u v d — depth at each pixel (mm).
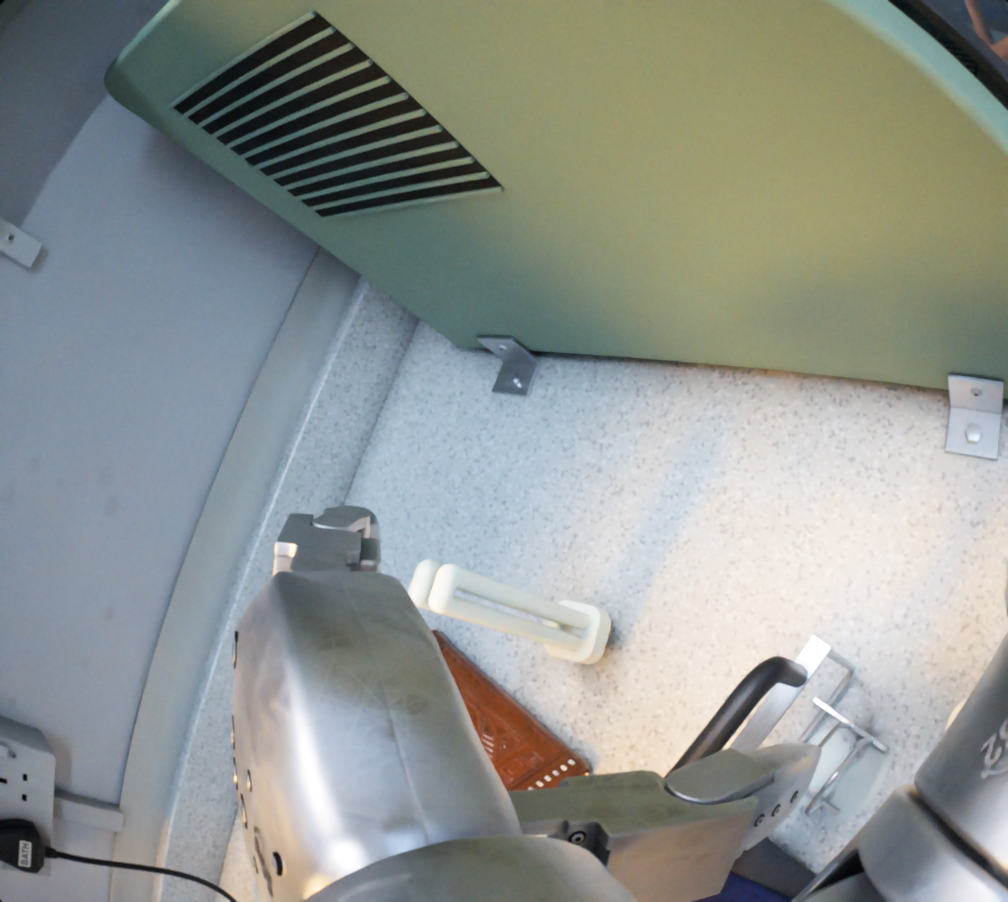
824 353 365
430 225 387
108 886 440
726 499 416
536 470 507
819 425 398
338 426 597
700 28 186
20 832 327
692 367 465
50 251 394
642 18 191
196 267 493
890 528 350
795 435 405
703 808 121
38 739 391
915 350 319
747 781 132
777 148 228
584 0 191
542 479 501
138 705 488
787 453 404
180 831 498
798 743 156
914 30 154
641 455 462
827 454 389
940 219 219
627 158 270
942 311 275
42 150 364
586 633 396
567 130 265
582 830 114
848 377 382
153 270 465
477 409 563
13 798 342
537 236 360
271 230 538
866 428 380
